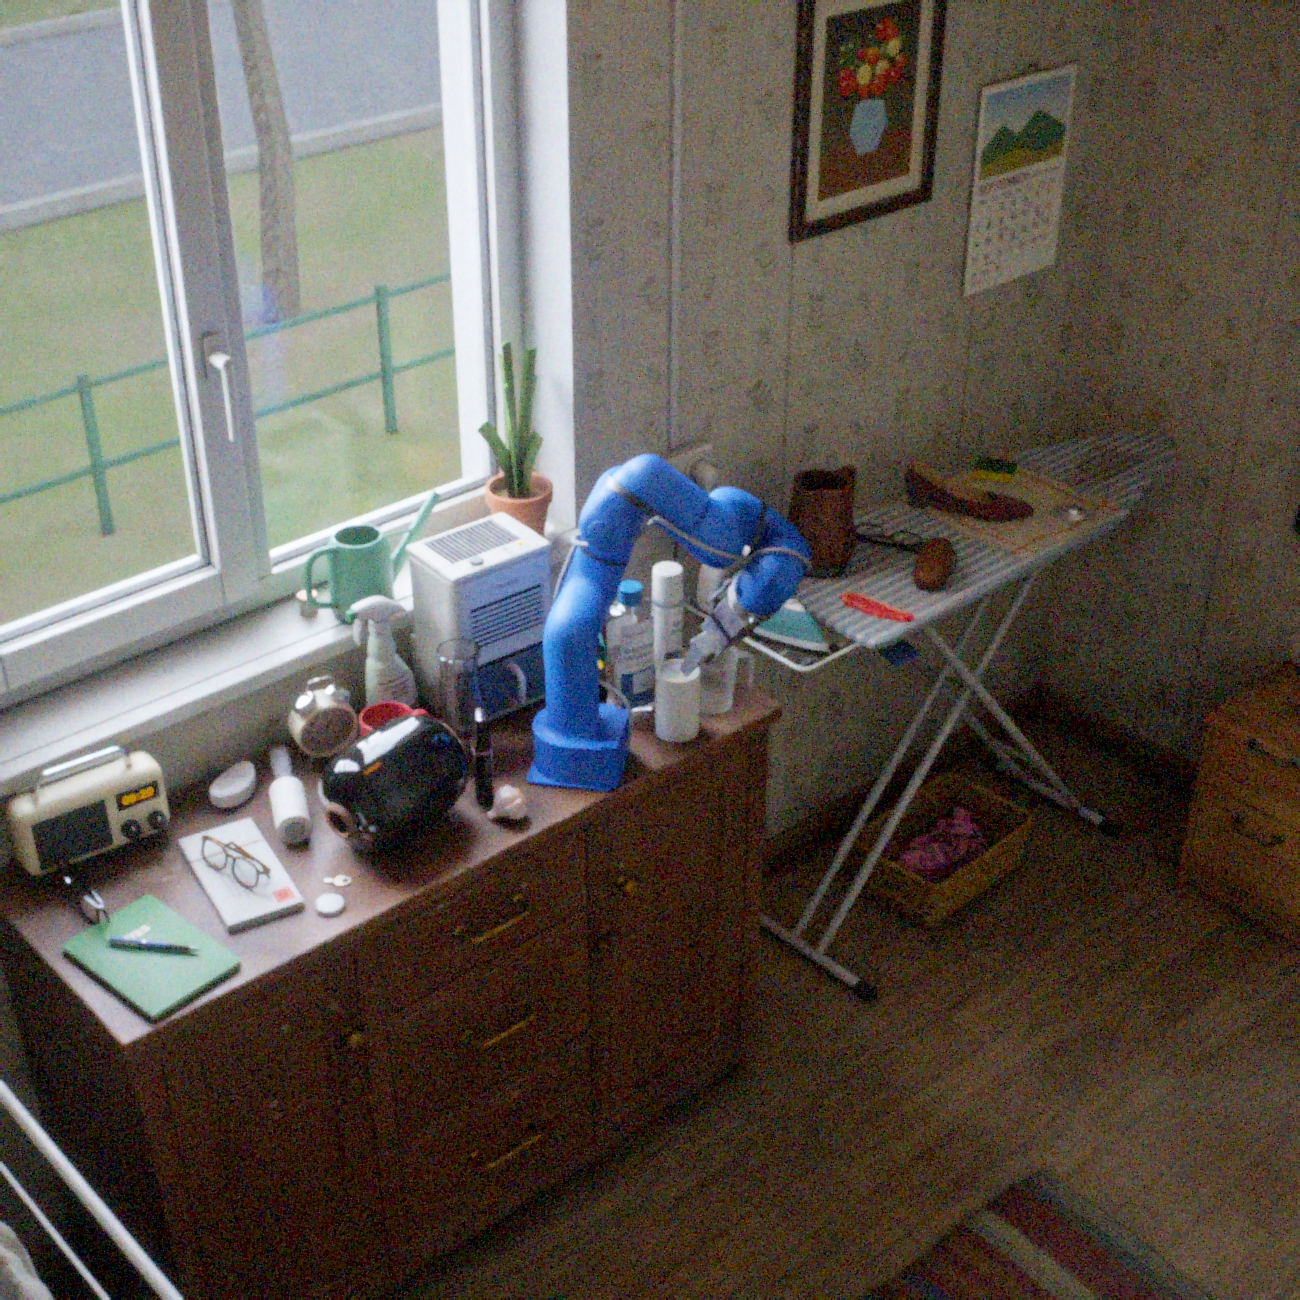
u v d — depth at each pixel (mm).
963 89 3445
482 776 2797
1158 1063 3554
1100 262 3961
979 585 3386
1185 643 4165
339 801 2646
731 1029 3398
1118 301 3963
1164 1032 3625
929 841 4011
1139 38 3685
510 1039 2963
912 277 3573
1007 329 3855
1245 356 3774
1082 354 4084
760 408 3433
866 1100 3477
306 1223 2813
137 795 2683
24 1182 2996
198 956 2516
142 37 2463
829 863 4077
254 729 2934
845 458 3666
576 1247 3184
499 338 3107
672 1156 3361
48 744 2683
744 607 2672
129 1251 2047
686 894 3126
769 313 3342
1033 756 3945
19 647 2701
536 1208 3258
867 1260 3159
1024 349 3926
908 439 3780
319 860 2711
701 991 3280
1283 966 3785
